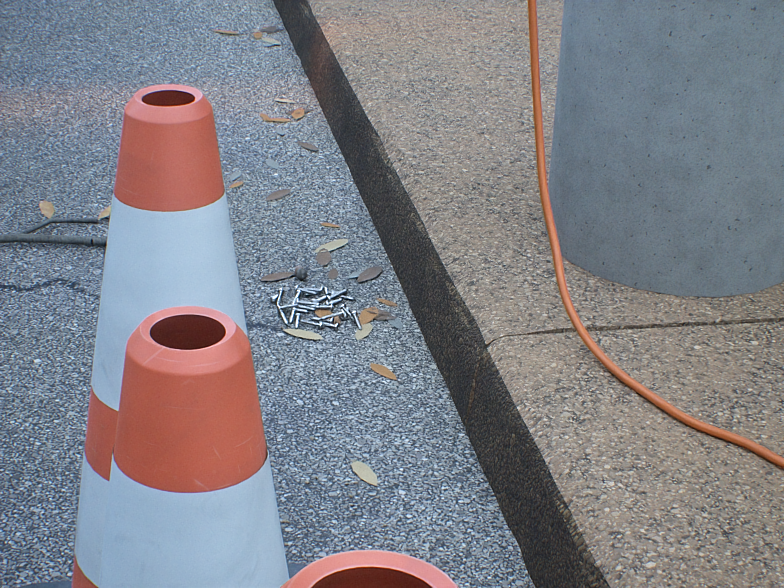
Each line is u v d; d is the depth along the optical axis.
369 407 1.509
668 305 1.508
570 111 1.537
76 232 1.843
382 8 2.392
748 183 1.478
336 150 2.113
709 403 1.340
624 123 1.476
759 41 1.408
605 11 1.451
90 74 2.371
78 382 1.527
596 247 1.548
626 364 1.398
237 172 2.025
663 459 1.256
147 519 0.655
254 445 0.661
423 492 1.381
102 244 1.805
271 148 2.111
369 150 1.939
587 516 1.189
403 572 0.363
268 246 1.828
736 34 1.403
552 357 1.405
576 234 1.566
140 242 0.914
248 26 2.622
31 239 1.795
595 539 1.167
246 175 2.021
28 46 2.496
